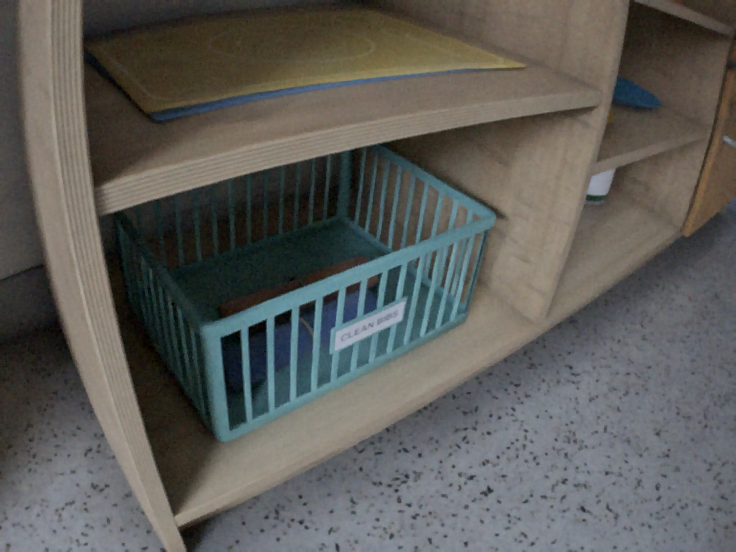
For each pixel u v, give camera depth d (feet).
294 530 1.763
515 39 1.890
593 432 2.186
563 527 1.808
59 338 2.350
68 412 2.027
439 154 2.433
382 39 1.753
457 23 2.083
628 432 2.186
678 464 2.027
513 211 2.195
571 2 1.624
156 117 1.079
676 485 1.935
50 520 1.614
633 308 2.911
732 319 2.913
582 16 1.614
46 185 1.036
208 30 1.748
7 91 1.734
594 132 1.765
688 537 1.712
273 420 1.784
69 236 0.851
